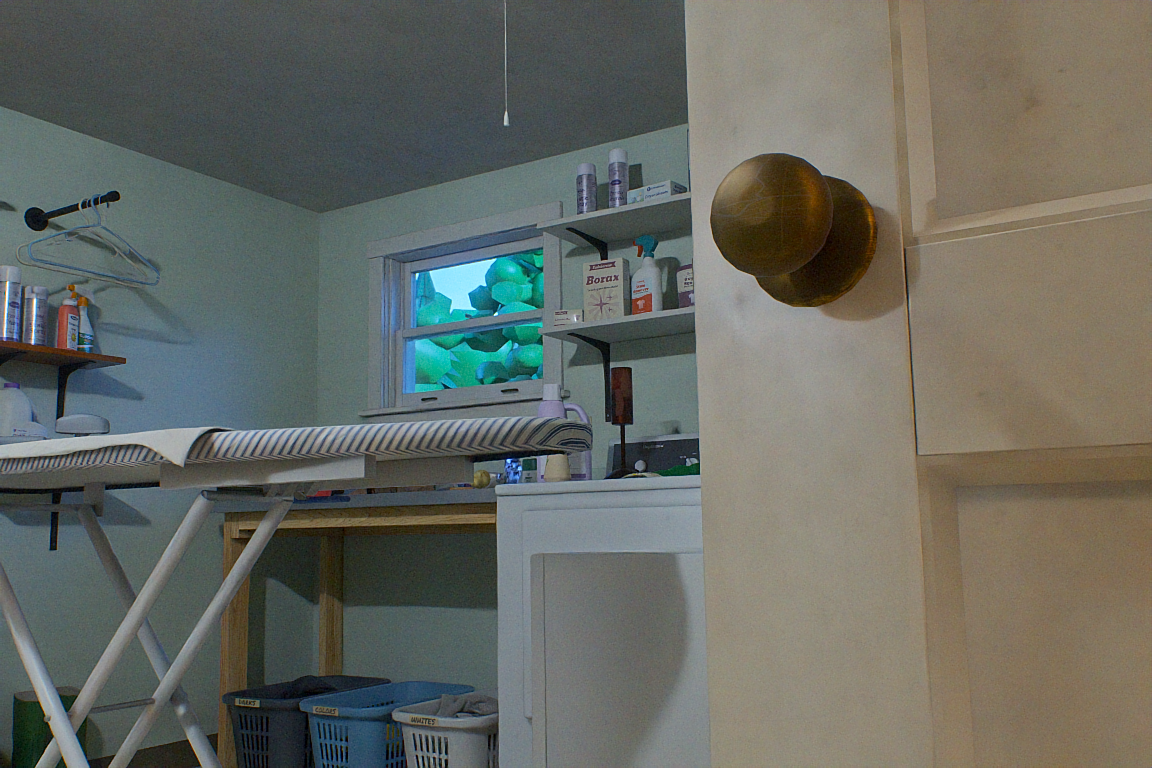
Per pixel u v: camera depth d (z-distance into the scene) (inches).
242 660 143.22
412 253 160.99
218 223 154.49
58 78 120.60
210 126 135.27
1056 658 16.96
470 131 138.38
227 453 43.39
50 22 107.61
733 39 20.75
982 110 18.50
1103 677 16.57
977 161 18.45
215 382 151.51
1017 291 17.41
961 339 17.81
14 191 128.53
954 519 17.97
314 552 164.79
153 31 109.81
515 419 39.88
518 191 150.65
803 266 19.13
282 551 159.35
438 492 121.57
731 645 19.43
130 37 111.04
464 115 133.06
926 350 18.10
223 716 140.34
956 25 18.91
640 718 41.31
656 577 41.29
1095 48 17.62
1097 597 16.73
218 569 149.13
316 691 139.90
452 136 140.00
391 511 128.31
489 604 145.70
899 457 18.15
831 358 18.98
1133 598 16.47
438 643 149.75
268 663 155.25
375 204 165.70
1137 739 16.24
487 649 145.07
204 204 152.64
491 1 104.74
